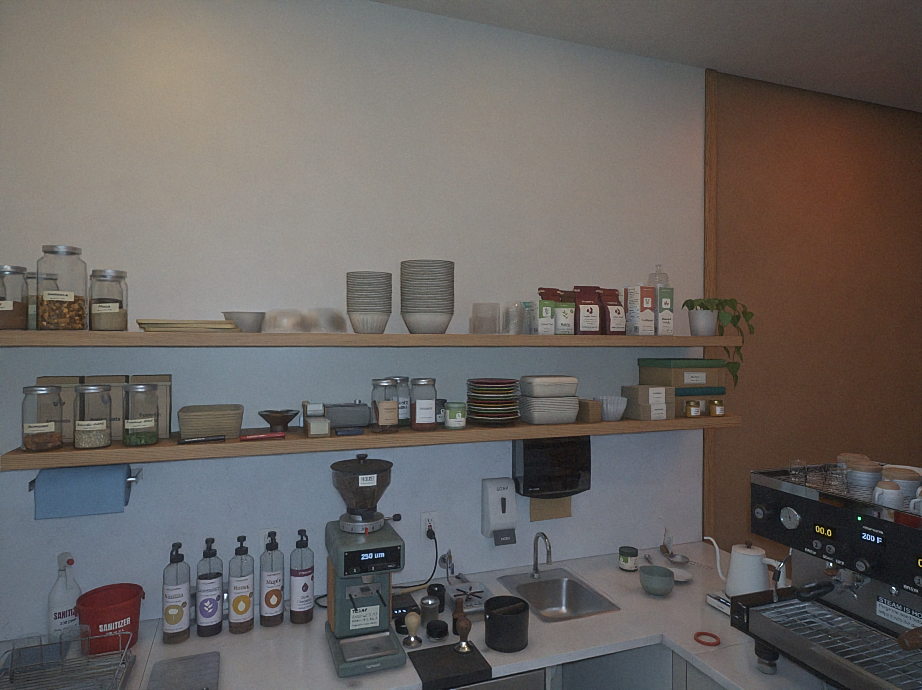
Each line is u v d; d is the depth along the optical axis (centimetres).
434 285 197.6
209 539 182.4
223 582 196.4
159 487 192.2
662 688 186.8
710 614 196.3
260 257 203.7
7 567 178.2
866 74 275.1
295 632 183.1
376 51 217.3
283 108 206.1
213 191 198.4
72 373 184.7
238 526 200.6
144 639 178.7
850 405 303.1
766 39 243.4
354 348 215.1
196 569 196.2
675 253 264.6
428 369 224.9
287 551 206.2
